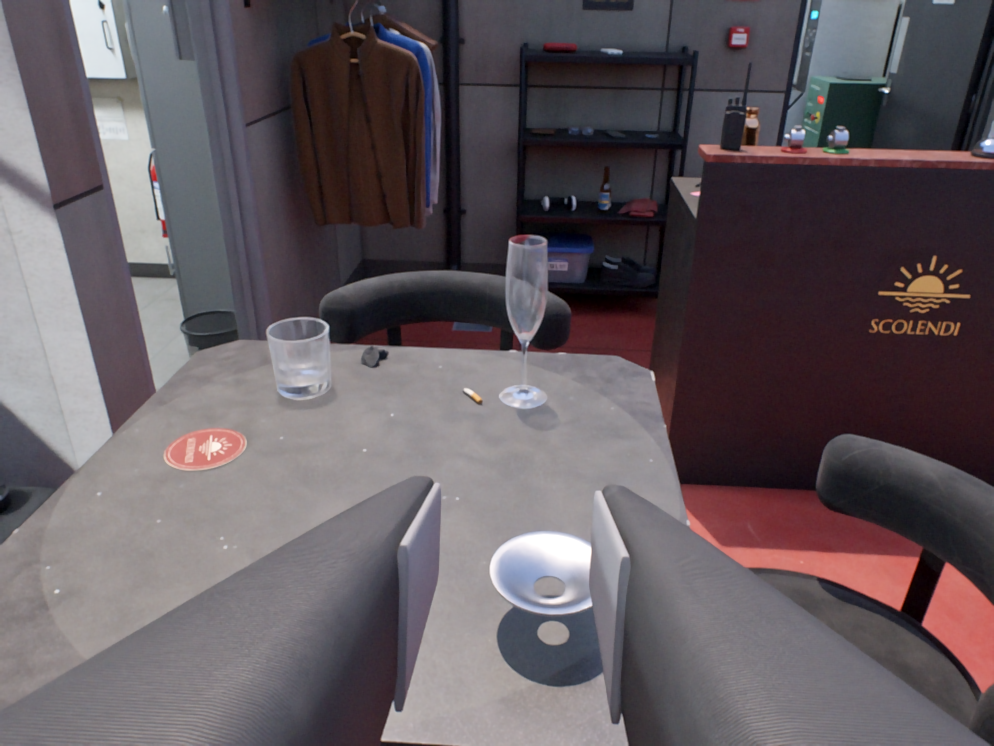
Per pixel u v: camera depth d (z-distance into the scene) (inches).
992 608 83.62
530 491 33.67
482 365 44.91
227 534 30.70
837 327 92.10
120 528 30.94
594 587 4.29
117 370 73.34
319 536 3.25
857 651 2.33
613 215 149.10
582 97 149.88
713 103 148.81
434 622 26.61
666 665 2.45
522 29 145.04
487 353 46.41
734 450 100.89
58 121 63.04
